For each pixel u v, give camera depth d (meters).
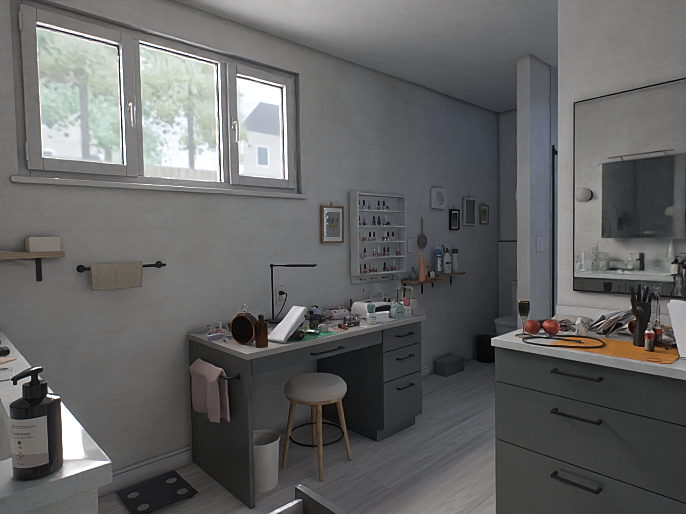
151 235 2.419
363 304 2.943
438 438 2.838
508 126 4.795
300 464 2.544
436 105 4.122
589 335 1.834
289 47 3.005
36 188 2.066
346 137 3.370
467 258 4.520
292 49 3.022
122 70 2.328
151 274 2.423
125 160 2.350
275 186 2.977
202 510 2.128
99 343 2.256
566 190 2.198
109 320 2.286
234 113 2.765
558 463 1.665
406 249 3.870
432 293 4.134
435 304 4.169
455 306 4.392
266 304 2.920
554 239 3.598
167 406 2.495
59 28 2.146
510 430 1.799
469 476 2.384
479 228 4.663
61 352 2.145
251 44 2.810
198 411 2.287
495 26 2.858
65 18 2.151
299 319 2.338
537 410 1.715
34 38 2.069
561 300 2.238
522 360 1.750
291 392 2.416
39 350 2.086
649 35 1.922
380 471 2.452
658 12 1.896
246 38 2.785
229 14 2.643
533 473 1.737
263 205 2.891
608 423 1.535
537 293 3.458
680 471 1.391
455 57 3.344
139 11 2.356
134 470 2.370
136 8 2.346
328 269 3.274
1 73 1.972
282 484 2.340
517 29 2.906
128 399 2.355
